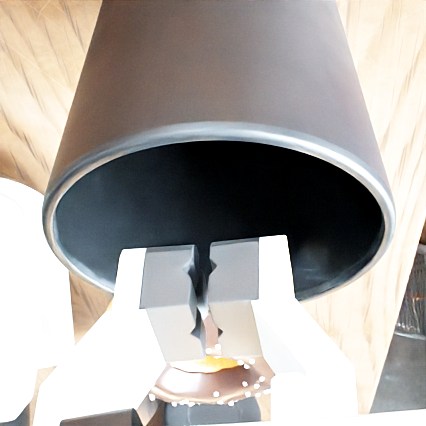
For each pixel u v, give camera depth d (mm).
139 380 160
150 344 160
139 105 165
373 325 451
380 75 280
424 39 265
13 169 329
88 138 169
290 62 173
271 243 161
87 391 142
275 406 134
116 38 186
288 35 178
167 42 175
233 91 163
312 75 174
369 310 435
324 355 139
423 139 310
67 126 185
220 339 161
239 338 161
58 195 175
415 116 299
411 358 1677
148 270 161
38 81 284
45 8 255
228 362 424
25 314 373
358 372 510
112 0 201
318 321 447
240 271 157
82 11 256
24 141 313
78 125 176
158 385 416
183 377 423
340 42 194
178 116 160
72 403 141
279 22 180
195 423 485
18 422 532
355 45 268
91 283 209
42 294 405
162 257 163
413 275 1790
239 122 158
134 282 160
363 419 122
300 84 170
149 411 575
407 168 326
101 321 154
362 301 426
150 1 187
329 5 201
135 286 159
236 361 420
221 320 157
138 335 155
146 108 164
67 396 142
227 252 161
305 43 180
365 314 439
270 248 160
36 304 405
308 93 169
